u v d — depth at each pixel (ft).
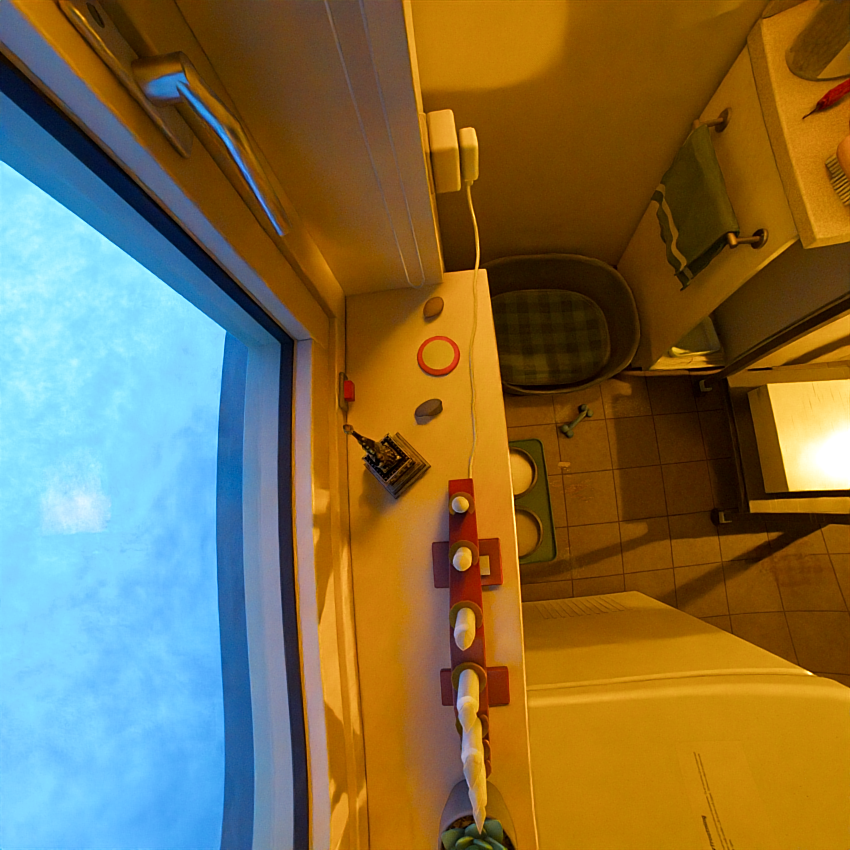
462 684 0.865
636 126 3.018
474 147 1.257
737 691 1.851
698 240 2.809
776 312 3.597
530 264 4.824
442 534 1.569
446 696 1.401
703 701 1.859
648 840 1.779
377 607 1.545
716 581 4.345
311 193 1.187
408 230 1.413
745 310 4.022
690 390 4.843
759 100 2.419
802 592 4.181
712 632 2.633
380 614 1.538
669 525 4.565
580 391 5.049
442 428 1.653
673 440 4.757
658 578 4.462
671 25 2.406
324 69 0.813
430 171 1.301
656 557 4.515
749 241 2.460
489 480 1.586
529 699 2.013
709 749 1.813
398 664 1.489
